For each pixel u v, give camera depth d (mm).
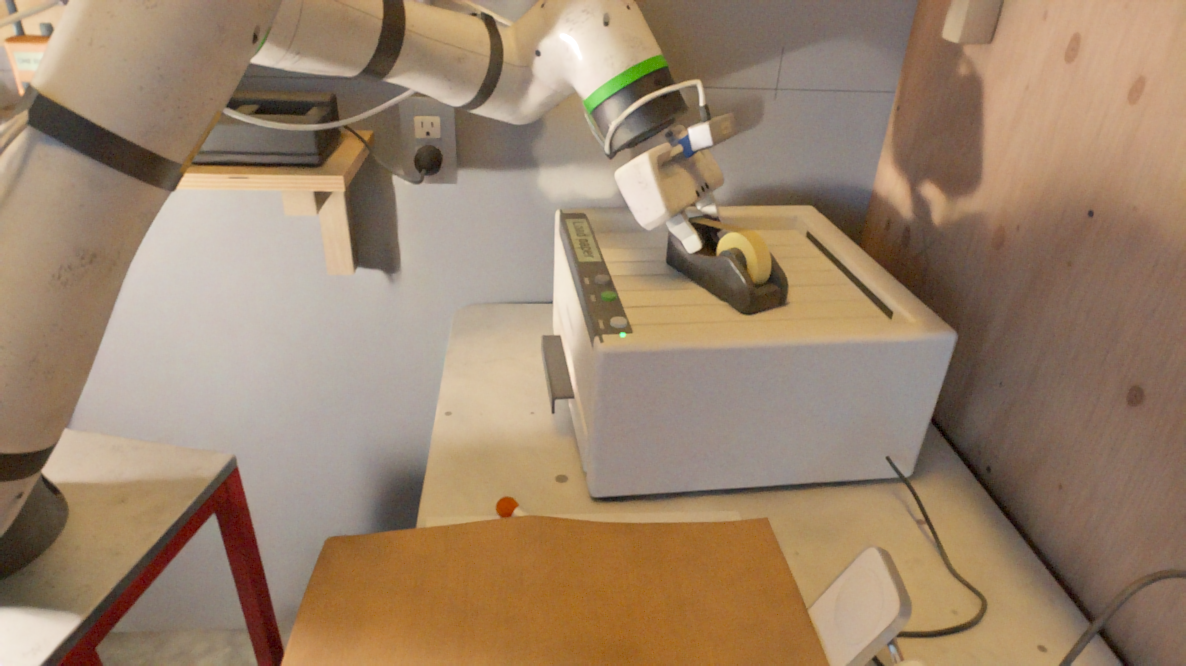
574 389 841
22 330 471
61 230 470
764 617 627
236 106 906
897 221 1033
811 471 791
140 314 1136
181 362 1183
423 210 1083
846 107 1048
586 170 1069
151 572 730
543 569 677
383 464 1311
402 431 1278
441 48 794
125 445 851
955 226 894
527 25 841
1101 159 668
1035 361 754
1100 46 669
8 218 461
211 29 476
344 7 700
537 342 1055
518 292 1160
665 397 715
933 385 754
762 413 742
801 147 1073
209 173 840
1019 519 779
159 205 518
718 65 1008
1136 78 630
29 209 462
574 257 850
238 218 1071
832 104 1045
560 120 1031
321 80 984
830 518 768
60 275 477
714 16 977
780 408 742
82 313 497
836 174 1097
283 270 1116
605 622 623
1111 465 657
